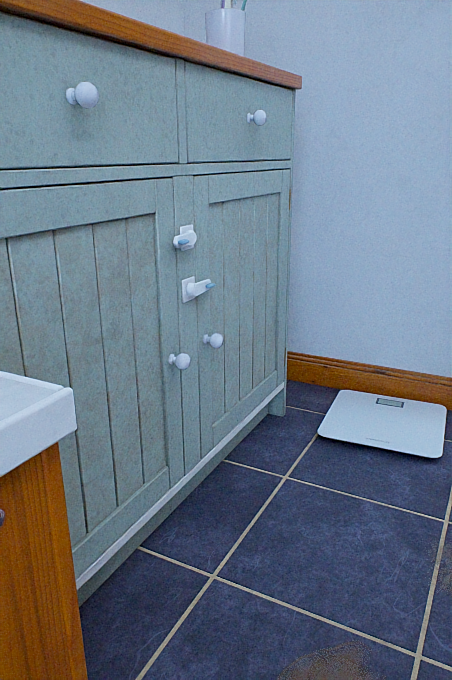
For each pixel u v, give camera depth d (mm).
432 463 1263
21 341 634
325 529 1045
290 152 1261
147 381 880
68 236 675
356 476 1215
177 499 1111
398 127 1385
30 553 346
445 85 1310
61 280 675
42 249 640
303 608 864
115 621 843
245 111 1032
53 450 348
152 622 840
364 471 1234
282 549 993
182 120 848
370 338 1586
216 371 1099
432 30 1289
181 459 1007
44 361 670
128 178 751
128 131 737
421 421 1414
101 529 816
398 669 760
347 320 1603
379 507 1108
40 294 648
